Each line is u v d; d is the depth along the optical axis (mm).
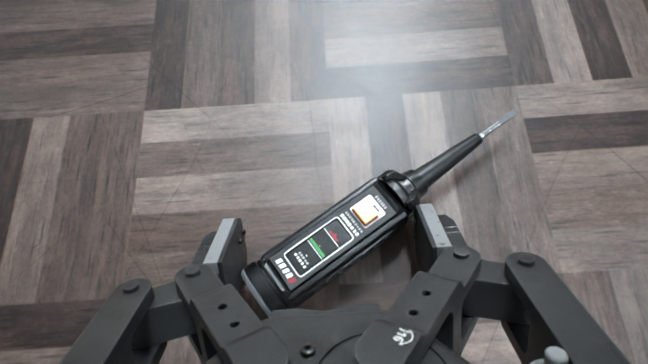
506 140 221
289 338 123
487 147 220
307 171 220
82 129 234
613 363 105
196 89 240
